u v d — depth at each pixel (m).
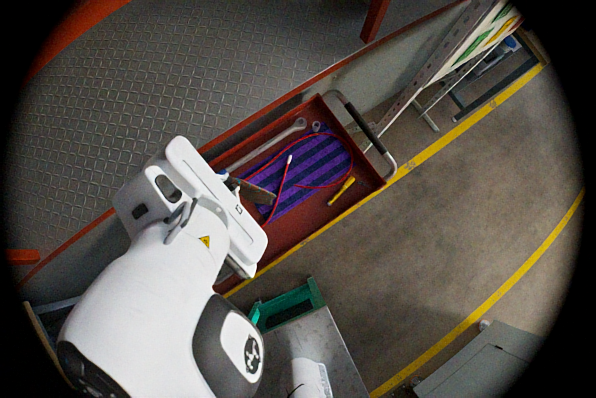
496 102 1.795
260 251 0.358
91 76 0.841
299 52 0.849
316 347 0.888
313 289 1.228
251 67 0.840
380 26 0.868
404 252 1.632
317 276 1.610
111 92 0.830
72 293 1.288
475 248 1.634
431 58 0.720
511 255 1.625
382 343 1.547
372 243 1.641
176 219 0.230
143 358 0.140
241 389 0.192
